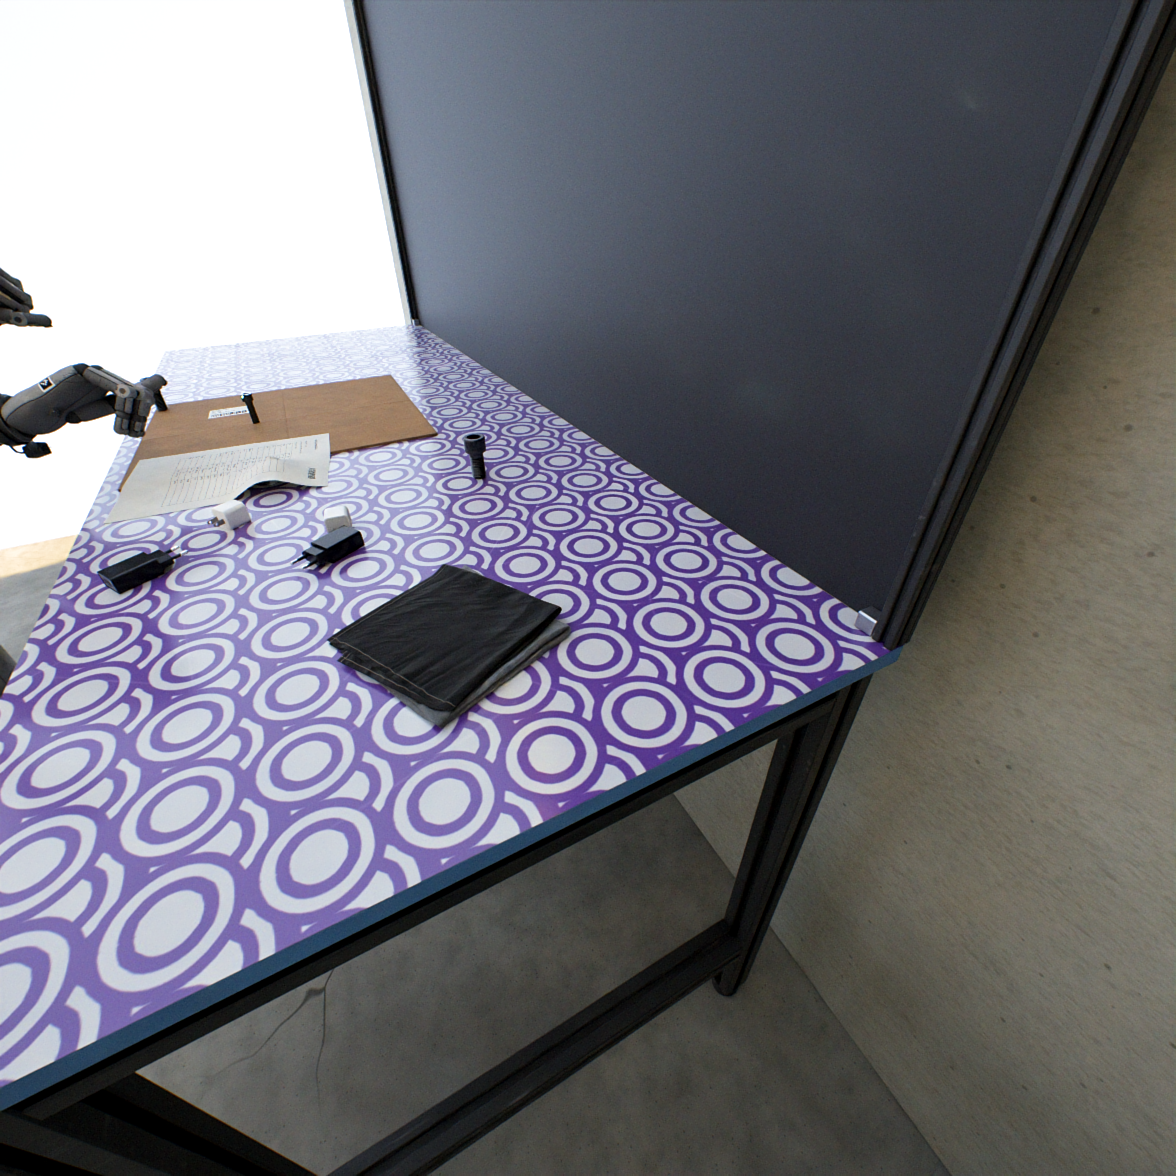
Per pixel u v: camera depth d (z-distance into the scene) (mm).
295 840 343
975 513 490
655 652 477
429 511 701
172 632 512
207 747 403
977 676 531
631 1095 852
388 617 512
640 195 621
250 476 753
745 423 576
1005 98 315
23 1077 253
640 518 675
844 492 490
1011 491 459
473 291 1205
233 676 463
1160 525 381
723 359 578
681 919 1057
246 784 377
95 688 455
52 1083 264
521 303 996
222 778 381
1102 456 399
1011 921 573
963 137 338
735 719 415
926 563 419
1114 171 285
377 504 720
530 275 930
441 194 1209
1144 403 371
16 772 388
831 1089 853
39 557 2197
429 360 1356
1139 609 404
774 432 544
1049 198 295
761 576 568
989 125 325
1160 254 345
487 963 1002
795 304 480
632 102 589
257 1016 944
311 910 309
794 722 479
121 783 379
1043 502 440
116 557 623
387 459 844
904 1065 796
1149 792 431
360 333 1648
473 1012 942
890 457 441
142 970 286
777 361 515
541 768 383
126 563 576
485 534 650
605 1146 807
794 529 557
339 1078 875
